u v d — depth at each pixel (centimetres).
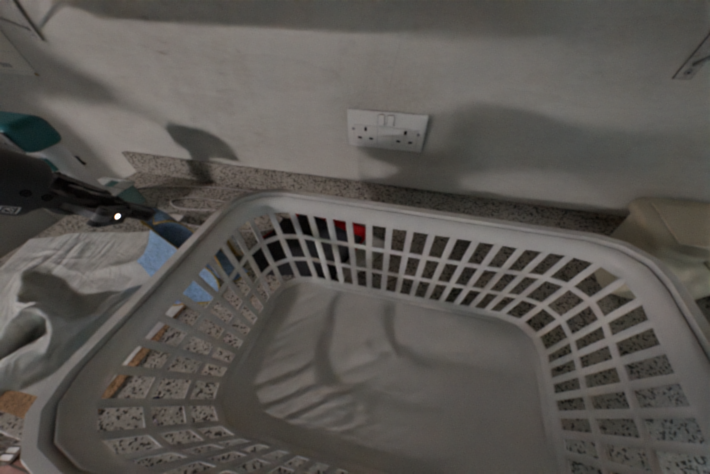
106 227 66.4
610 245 34.3
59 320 43.1
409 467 35.2
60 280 55.2
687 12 34.3
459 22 39.9
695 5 33.7
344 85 50.7
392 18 41.3
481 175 59.0
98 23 52.1
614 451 36.5
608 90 42.2
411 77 47.0
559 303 51.5
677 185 51.2
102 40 54.6
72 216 69.2
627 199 55.6
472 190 62.6
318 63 48.7
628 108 43.5
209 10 46.1
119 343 27.1
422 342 46.4
